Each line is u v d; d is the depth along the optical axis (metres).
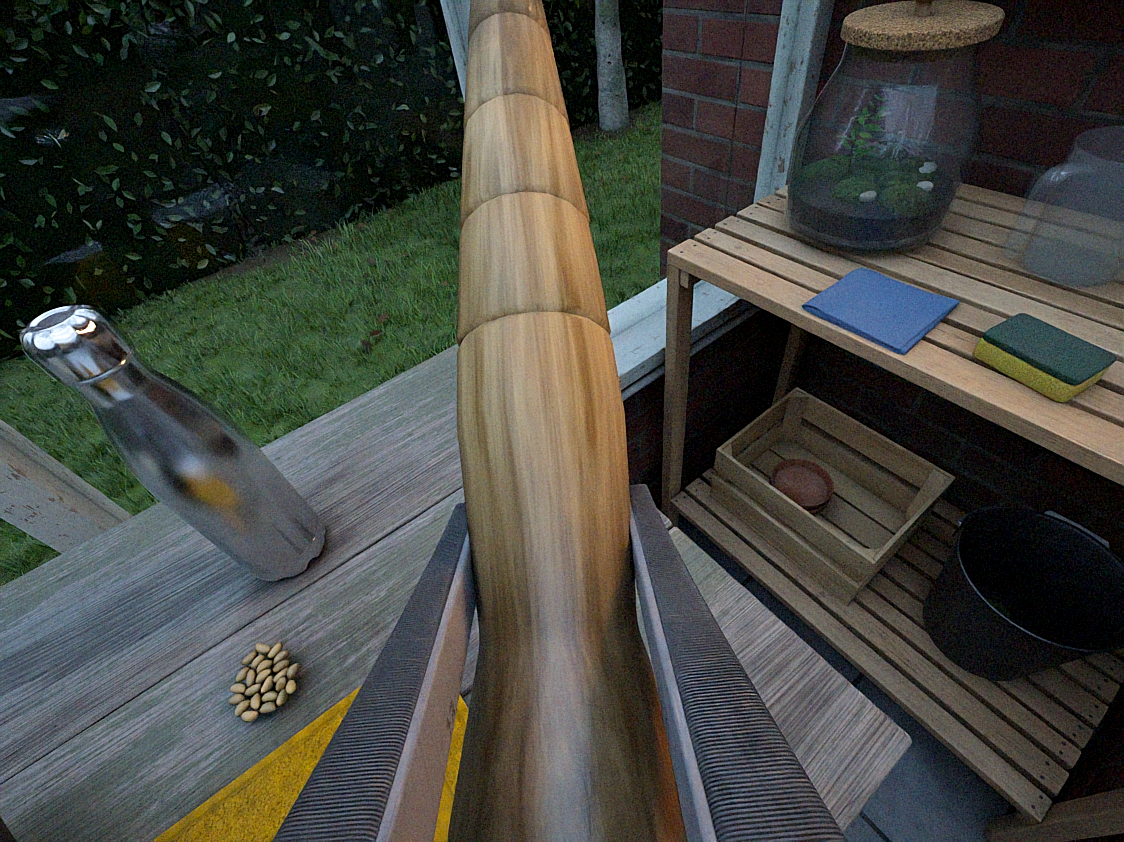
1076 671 0.917
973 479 1.095
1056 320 0.594
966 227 0.745
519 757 0.065
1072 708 0.882
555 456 0.076
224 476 0.360
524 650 0.070
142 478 0.340
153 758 0.368
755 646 0.373
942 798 0.973
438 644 0.064
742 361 1.299
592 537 0.075
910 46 0.560
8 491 0.506
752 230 0.808
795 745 0.330
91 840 0.338
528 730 0.066
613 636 0.073
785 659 0.365
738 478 1.112
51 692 0.410
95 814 0.348
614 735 0.066
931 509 1.074
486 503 0.078
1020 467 1.002
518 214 0.090
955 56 0.574
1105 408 0.503
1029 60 0.705
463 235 0.097
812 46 0.871
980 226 0.742
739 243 0.786
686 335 0.910
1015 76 0.725
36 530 0.539
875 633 0.998
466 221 0.096
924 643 0.976
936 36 0.547
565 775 0.063
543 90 0.103
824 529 0.968
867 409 1.221
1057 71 0.690
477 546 0.079
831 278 0.698
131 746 0.375
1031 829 0.815
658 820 0.063
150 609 0.450
